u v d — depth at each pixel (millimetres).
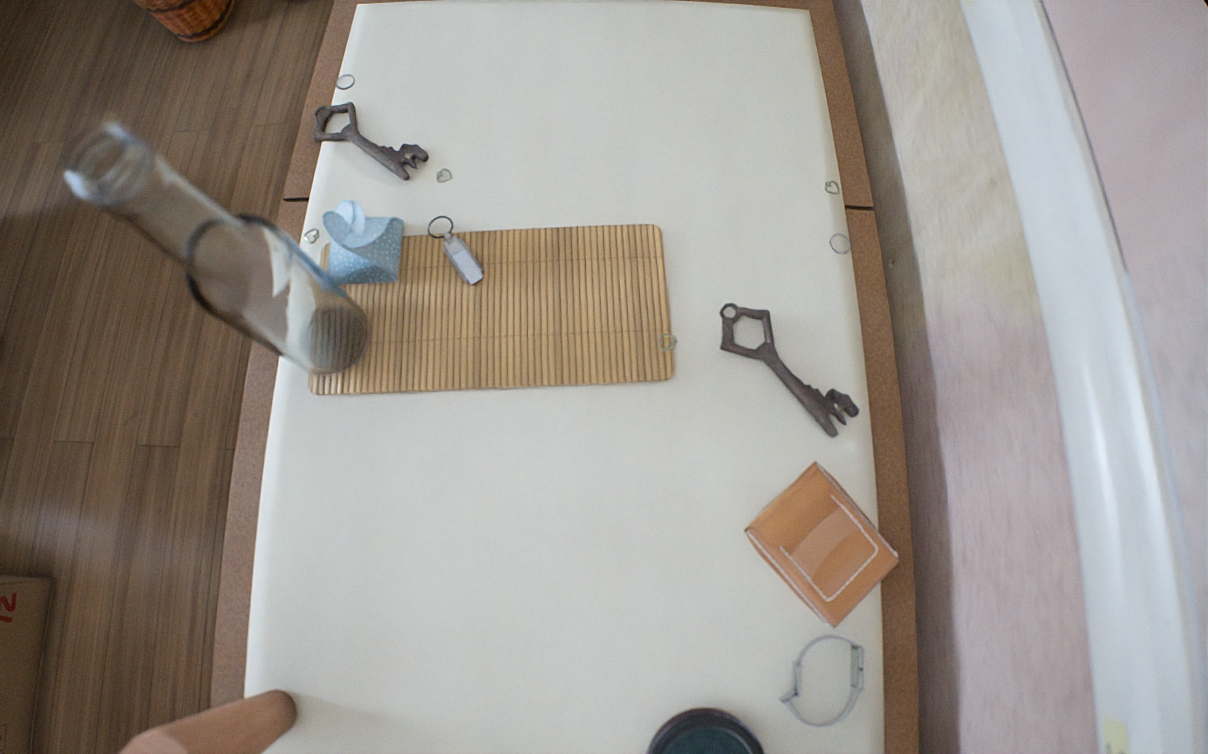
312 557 413
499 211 483
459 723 385
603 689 392
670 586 410
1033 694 322
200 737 277
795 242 478
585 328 453
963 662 397
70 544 1113
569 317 455
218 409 1192
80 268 1279
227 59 1439
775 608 406
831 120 511
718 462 431
